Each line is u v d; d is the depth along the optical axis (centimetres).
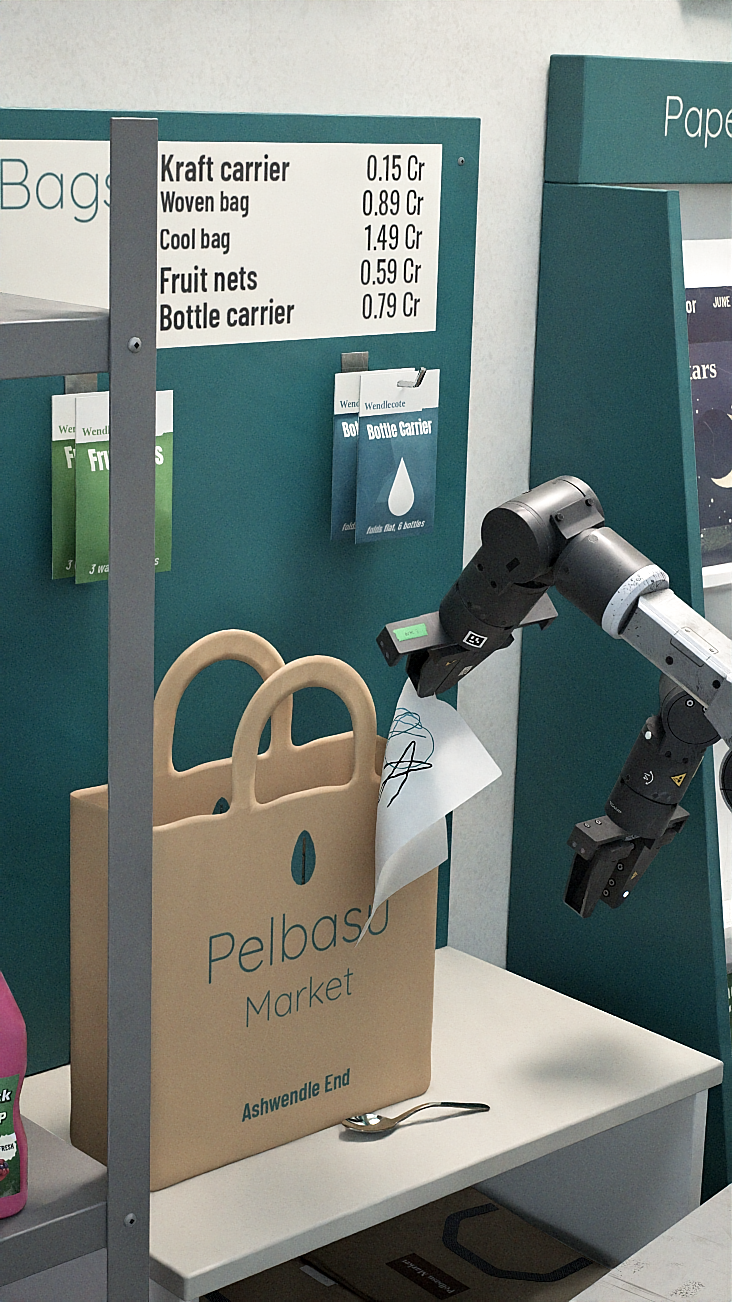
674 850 218.3
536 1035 208.7
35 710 189.4
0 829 189.4
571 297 218.4
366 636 213.4
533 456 225.1
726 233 237.4
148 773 149.0
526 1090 197.1
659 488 213.4
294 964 182.3
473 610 167.1
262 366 198.5
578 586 157.6
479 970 223.8
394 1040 192.0
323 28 197.7
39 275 181.2
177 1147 177.7
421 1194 180.1
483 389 219.6
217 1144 180.4
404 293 208.0
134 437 142.8
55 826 193.2
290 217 197.2
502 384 221.2
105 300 186.0
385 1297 204.8
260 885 178.1
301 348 201.1
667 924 220.3
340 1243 214.2
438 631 170.2
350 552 209.9
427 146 206.3
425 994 193.2
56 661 189.9
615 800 197.2
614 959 226.3
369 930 187.3
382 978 189.5
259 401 199.0
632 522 216.5
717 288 230.4
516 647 230.0
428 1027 194.3
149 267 141.0
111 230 138.6
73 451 183.1
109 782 147.0
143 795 149.1
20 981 194.0
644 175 221.6
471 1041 207.0
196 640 199.6
